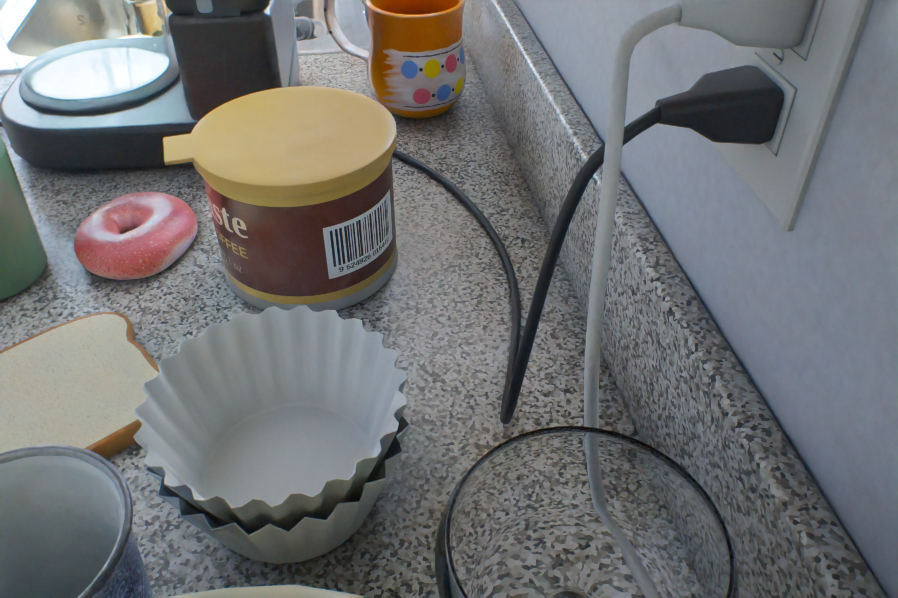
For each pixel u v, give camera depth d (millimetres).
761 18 271
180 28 592
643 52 436
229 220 493
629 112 466
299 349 427
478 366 493
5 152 512
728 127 298
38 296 545
